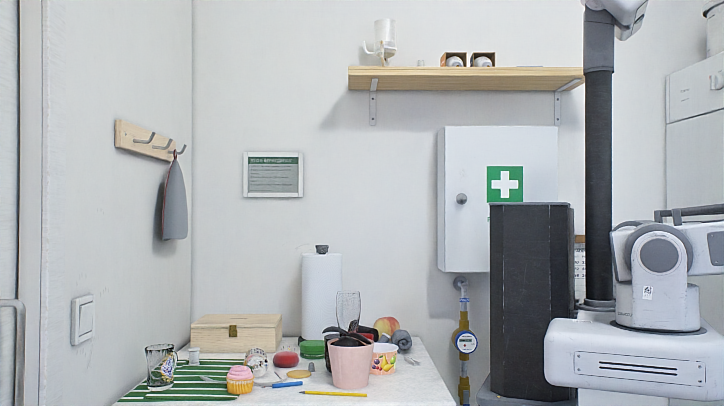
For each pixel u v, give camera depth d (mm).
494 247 1244
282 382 1394
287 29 1957
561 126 1972
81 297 1140
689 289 1011
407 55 1965
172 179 1580
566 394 1199
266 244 1946
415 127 1962
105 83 1262
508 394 1211
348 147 1956
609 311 1215
